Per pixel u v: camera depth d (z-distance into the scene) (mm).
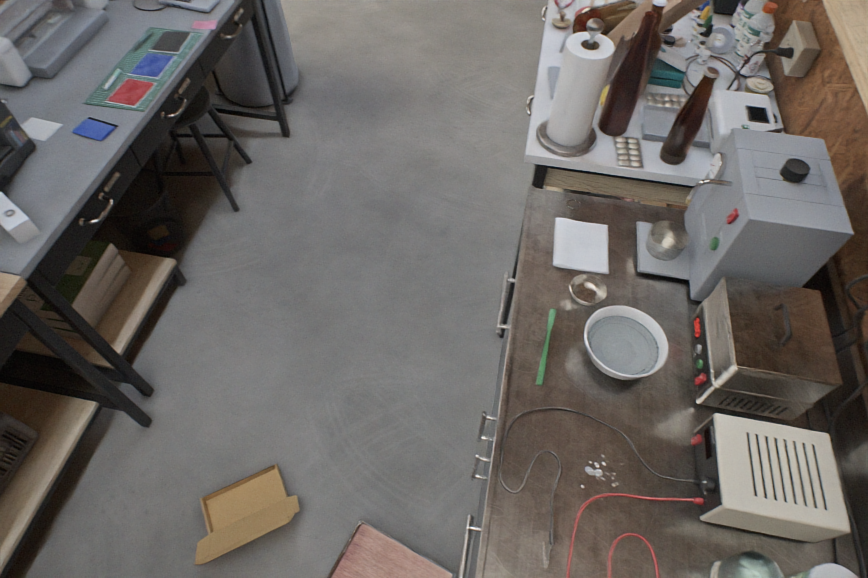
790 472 820
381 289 2158
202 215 2373
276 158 2583
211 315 2083
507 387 994
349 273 2201
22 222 1271
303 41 3143
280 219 2364
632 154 1286
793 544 852
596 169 1278
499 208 2411
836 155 1113
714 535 858
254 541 1632
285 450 1789
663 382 1007
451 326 2064
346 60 3040
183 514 1674
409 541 1635
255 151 2609
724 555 842
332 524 1661
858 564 836
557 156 1280
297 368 1959
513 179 2515
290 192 2456
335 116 2762
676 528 864
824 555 843
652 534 858
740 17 1503
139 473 1743
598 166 1270
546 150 1292
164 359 1975
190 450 1787
